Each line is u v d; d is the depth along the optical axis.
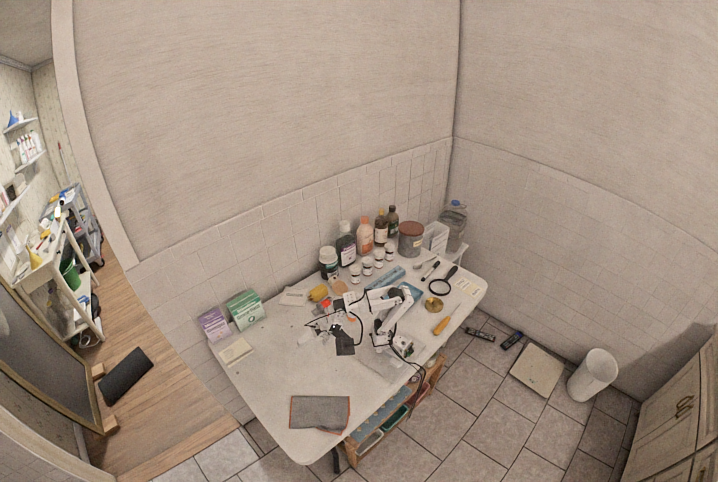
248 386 0.733
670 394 0.741
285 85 0.736
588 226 1.131
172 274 0.721
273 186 0.869
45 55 1.395
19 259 1.091
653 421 0.760
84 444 0.894
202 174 0.685
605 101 0.833
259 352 0.832
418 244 1.166
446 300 1.002
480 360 1.567
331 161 0.992
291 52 0.693
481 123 1.345
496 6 0.949
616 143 0.878
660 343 0.935
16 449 0.298
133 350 1.455
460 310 0.961
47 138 2.076
